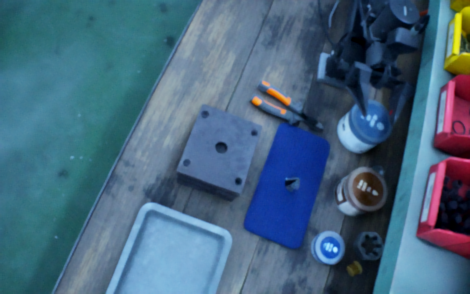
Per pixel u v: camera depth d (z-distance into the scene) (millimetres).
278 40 1012
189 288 773
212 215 832
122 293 746
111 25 1897
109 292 717
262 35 1008
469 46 616
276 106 946
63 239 1536
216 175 734
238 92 940
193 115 900
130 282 755
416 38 616
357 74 673
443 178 509
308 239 853
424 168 536
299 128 934
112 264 763
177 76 925
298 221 858
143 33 1914
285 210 861
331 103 979
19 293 1435
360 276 846
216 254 802
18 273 1459
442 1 660
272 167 889
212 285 756
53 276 1482
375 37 710
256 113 930
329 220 876
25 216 1535
